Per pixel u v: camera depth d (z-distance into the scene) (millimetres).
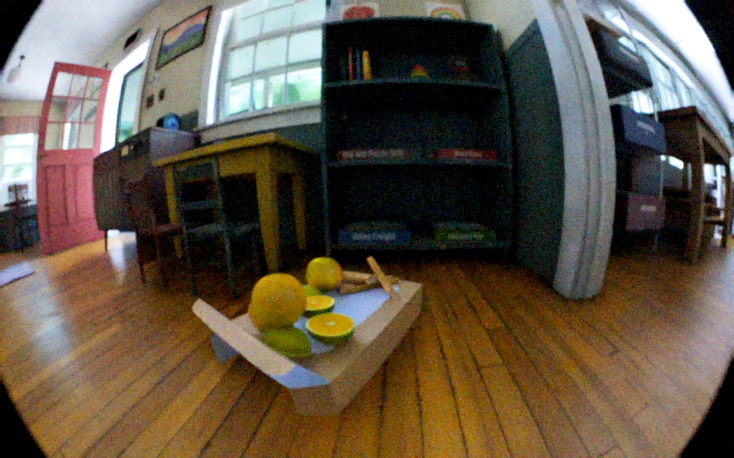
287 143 840
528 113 706
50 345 174
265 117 1216
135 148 886
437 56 1054
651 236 949
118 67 1286
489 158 864
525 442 174
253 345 240
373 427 253
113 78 1343
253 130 1237
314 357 308
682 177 772
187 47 1174
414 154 1175
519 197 867
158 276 776
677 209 557
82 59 1028
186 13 1115
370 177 1221
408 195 1216
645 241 868
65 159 995
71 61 879
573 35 354
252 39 1187
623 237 993
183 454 151
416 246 935
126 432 133
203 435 196
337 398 275
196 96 1250
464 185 1173
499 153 915
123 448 104
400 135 1165
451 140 1138
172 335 420
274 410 275
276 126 1220
